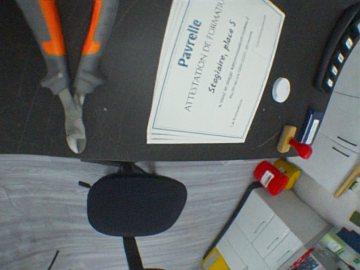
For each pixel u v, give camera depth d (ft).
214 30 0.549
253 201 5.137
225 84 0.668
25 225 3.040
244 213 5.404
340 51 0.843
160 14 0.466
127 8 0.418
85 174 3.171
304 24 0.690
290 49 0.727
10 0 0.315
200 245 6.616
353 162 2.981
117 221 1.997
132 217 2.057
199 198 4.874
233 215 6.177
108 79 0.502
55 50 0.336
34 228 3.168
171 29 0.500
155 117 0.618
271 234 4.216
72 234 3.721
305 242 3.293
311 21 0.698
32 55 0.365
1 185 2.485
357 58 2.995
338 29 0.770
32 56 0.366
